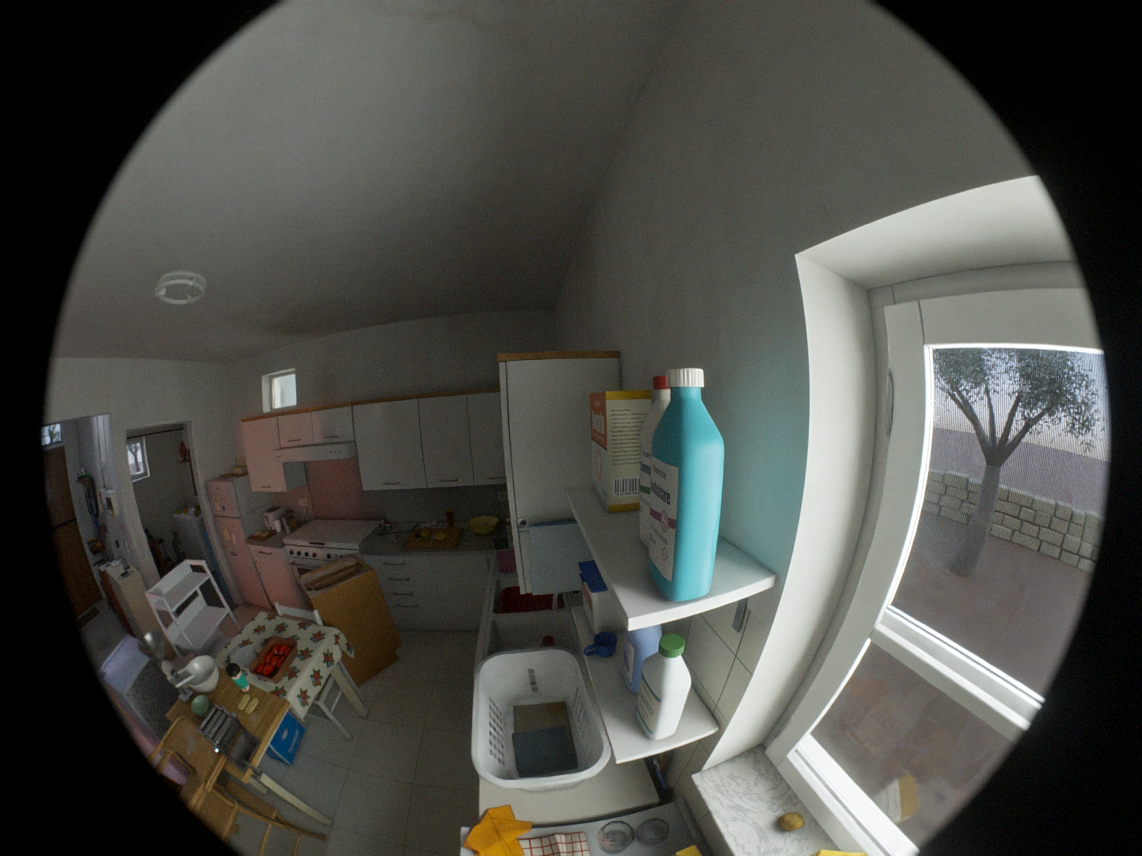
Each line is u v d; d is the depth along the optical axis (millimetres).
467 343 2399
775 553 306
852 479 284
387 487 2124
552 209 1003
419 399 2087
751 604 341
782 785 249
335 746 792
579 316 1422
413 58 208
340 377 2218
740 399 370
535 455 857
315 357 2134
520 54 272
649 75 338
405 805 591
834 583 311
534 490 870
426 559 2005
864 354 265
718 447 257
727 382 395
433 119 432
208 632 626
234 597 1608
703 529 265
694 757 401
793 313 255
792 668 331
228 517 1594
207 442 1578
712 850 190
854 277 236
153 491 1376
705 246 385
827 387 256
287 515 2110
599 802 428
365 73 194
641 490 414
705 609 282
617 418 532
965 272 98
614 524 504
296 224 634
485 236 1168
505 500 2628
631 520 516
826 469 270
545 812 394
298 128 246
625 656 499
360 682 1380
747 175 250
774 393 305
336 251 945
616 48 261
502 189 834
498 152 631
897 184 83
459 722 1274
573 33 219
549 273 1695
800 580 289
